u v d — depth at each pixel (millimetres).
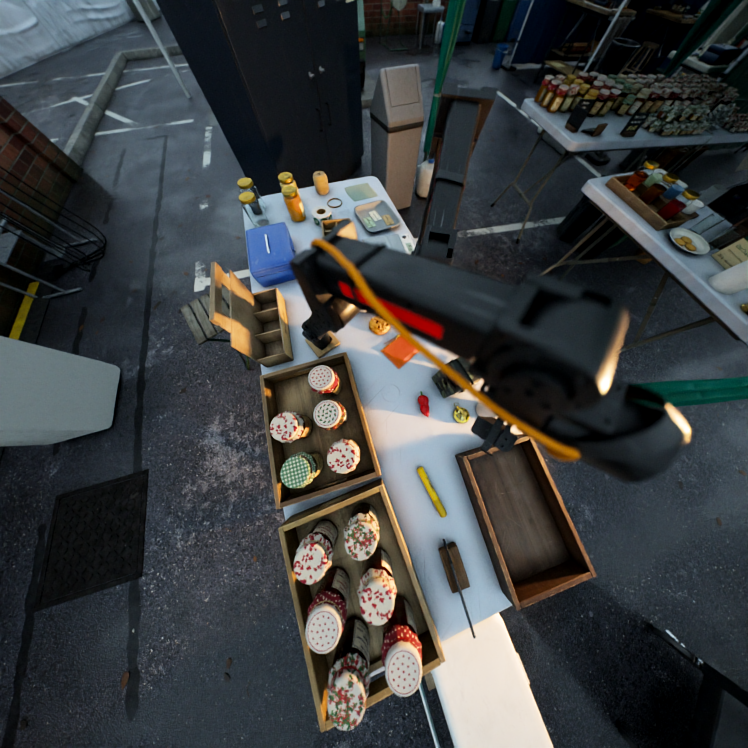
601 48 2617
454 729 414
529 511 457
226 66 1002
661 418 109
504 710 425
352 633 351
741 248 722
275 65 1107
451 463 499
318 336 462
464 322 116
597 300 102
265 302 644
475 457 459
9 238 1343
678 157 2357
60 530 1005
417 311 137
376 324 617
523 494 470
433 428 528
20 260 1562
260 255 625
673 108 1132
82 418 1070
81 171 2183
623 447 108
